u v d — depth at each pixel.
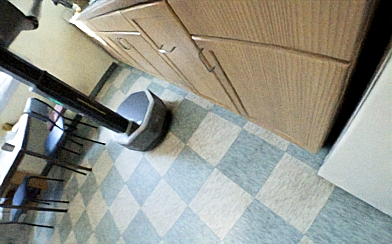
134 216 1.230
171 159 1.274
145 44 0.905
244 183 0.945
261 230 0.797
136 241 1.129
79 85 2.314
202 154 1.160
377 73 0.228
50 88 0.790
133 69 2.215
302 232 0.703
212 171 1.074
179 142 1.301
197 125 1.281
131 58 1.536
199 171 1.119
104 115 1.077
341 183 0.605
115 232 1.258
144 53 1.101
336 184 0.662
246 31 0.348
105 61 2.425
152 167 1.336
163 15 0.492
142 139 1.257
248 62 0.465
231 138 1.101
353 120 0.280
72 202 1.751
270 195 0.848
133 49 1.153
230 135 1.113
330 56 0.260
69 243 1.503
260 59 0.404
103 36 1.431
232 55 0.485
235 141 1.079
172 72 1.109
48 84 0.781
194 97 1.413
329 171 0.585
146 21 0.621
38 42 1.755
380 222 0.566
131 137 1.207
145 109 1.249
